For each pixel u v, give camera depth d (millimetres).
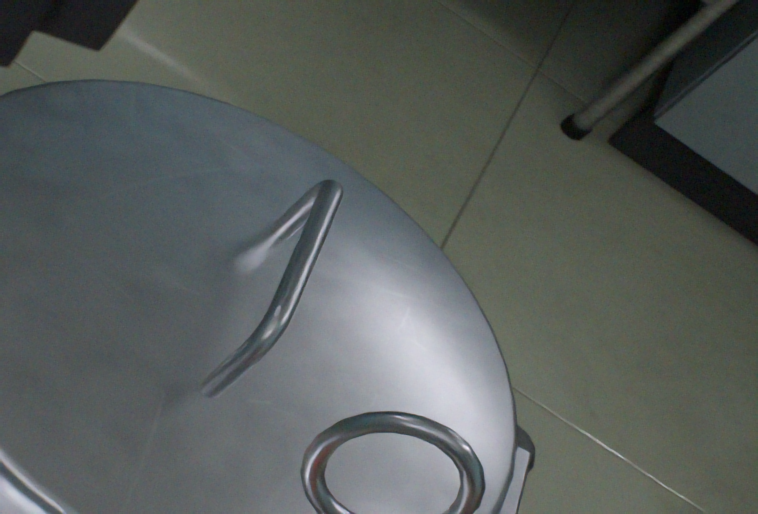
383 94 2315
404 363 483
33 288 434
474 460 297
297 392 455
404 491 458
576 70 2586
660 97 2455
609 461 2106
